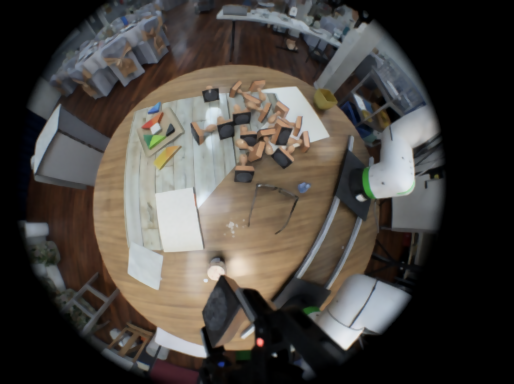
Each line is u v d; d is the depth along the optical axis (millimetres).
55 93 1398
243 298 86
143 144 445
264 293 357
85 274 895
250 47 1654
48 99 1225
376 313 78
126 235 391
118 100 1398
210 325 88
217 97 485
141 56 1364
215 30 1840
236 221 411
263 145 391
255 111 493
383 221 1104
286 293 330
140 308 324
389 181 226
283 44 1752
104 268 956
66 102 1527
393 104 455
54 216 1013
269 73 553
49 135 336
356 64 747
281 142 422
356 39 483
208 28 1878
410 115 145
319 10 2104
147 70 1522
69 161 545
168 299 345
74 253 941
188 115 485
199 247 379
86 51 875
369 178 310
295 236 400
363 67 784
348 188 403
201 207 419
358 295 141
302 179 439
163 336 452
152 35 1064
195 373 291
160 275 366
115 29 827
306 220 410
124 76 1257
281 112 453
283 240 398
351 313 124
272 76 548
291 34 1878
